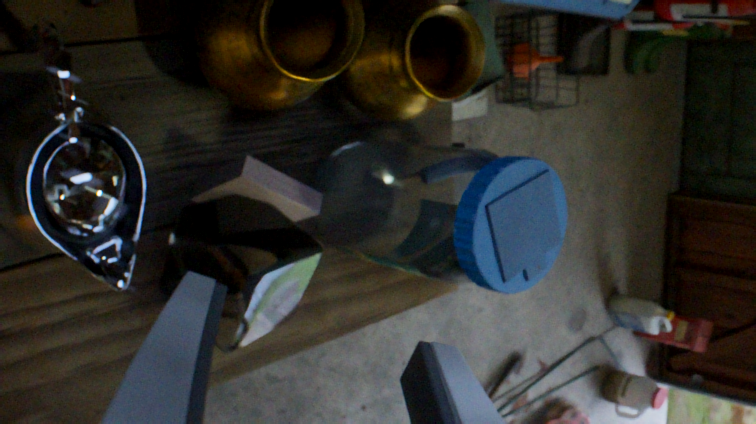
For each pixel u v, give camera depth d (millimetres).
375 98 427
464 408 77
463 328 1875
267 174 358
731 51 2831
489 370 2019
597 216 2495
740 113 2900
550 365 2361
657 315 2596
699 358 3197
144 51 302
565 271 2352
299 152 450
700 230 3106
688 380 3234
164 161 337
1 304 220
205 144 367
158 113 325
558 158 2190
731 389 3135
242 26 300
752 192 2952
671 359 3273
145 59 305
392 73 419
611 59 2376
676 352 3333
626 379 2757
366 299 541
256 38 305
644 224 2874
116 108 293
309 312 481
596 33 2073
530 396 2260
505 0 1092
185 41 331
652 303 2629
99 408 291
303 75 327
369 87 419
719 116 2934
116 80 287
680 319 2885
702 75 2921
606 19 2008
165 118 331
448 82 461
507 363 2106
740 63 2841
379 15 408
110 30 272
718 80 2893
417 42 504
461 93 455
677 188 3116
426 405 79
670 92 2879
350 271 519
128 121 304
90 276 289
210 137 370
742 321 3122
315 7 390
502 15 1777
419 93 444
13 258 229
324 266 491
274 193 364
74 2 239
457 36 462
